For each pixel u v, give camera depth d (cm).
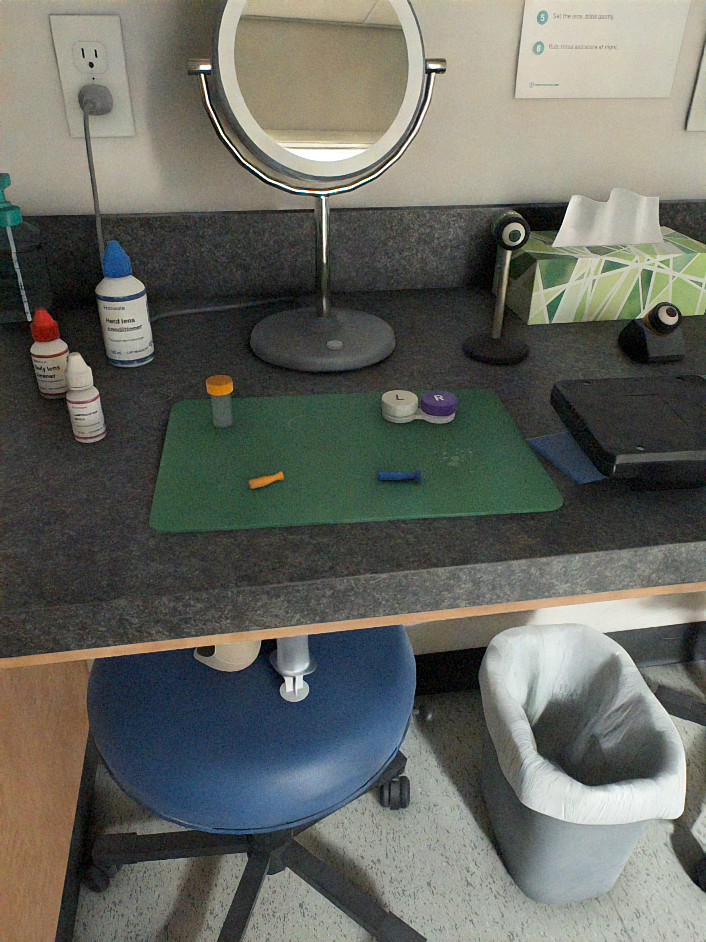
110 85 78.1
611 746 104.4
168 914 105.0
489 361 74.7
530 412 65.6
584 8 82.1
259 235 87.7
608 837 96.5
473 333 81.7
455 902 106.9
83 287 87.5
